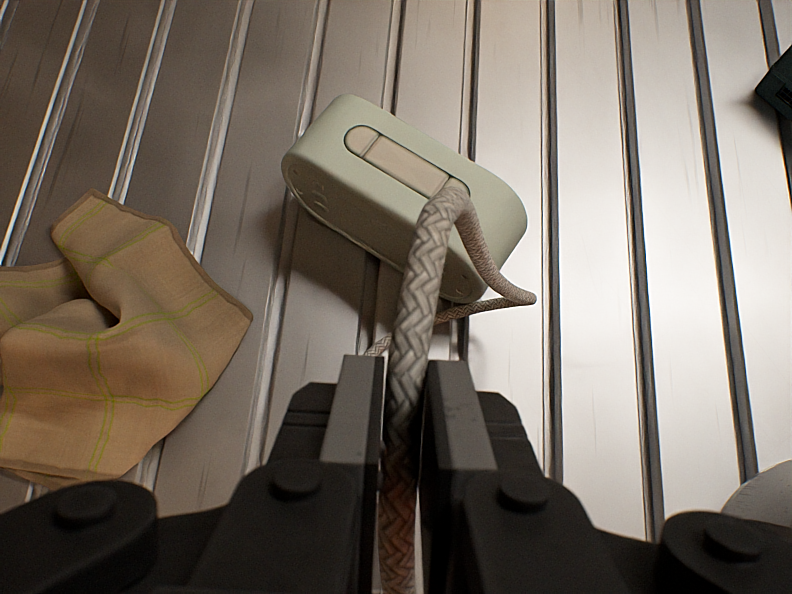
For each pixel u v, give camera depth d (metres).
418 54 0.447
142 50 0.440
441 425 0.082
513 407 0.098
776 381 0.371
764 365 0.374
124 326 0.309
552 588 0.053
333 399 0.097
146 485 0.349
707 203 0.412
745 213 0.411
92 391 0.335
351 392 0.090
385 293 0.382
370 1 0.463
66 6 0.451
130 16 0.450
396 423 0.100
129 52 0.439
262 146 0.416
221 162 0.411
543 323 0.380
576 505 0.065
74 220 0.385
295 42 0.447
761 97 0.445
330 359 0.366
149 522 0.058
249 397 0.357
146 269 0.361
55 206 0.395
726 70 0.452
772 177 0.421
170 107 0.424
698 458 0.354
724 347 0.377
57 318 0.320
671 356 0.374
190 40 0.445
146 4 0.455
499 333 0.376
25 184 0.401
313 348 0.368
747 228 0.407
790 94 0.429
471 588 0.058
